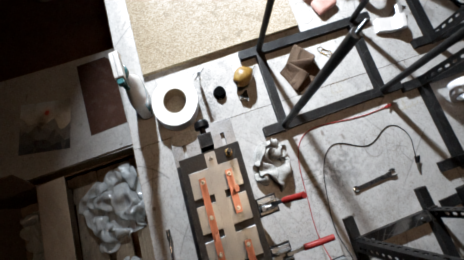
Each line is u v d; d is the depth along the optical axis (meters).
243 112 0.882
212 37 0.926
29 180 1.399
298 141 0.862
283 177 0.787
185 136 0.846
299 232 0.795
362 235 0.790
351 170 0.843
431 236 0.800
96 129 1.448
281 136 0.865
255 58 0.930
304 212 0.809
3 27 1.896
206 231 0.439
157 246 0.778
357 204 0.818
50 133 1.440
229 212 0.443
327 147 0.859
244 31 0.934
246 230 0.440
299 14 0.977
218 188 0.452
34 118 1.458
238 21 0.944
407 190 0.831
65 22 1.918
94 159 1.428
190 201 0.452
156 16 0.942
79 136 1.440
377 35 0.962
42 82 1.510
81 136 1.441
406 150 0.862
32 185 1.195
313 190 0.826
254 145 0.856
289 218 0.804
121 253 1.425
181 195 0.814
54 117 1.462
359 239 0.764
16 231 1.388
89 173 1.523
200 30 0.932
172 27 0.932
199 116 0.875
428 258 0.504
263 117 0.879
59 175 1.480
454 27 0.883
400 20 0.935
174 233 0.788
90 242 1.435
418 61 0.722
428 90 0.892
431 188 0.835
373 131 0.875
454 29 0.950
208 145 0.486
